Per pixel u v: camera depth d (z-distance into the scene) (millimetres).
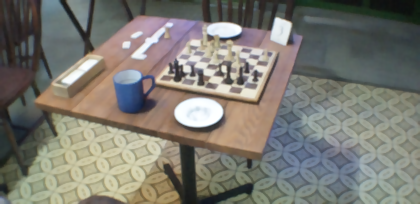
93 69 1222
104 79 1221
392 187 1813
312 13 3637
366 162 1974
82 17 3696
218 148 971
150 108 1087
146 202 1774
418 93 2525
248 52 1330
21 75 1862
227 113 1066
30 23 2455
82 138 2157
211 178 1906
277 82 1197
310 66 2824
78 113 1077
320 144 2105
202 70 1143
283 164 1982
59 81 1157
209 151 2071
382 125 2234
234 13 3677
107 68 1279
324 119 2292
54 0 4209
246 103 1104
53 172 1922
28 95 2535
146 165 1982
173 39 1454
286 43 1422
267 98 1125
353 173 1911
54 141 2131
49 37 3331
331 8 3509
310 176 1905
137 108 1069
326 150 2063
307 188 1838
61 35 3354
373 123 2252
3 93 1722
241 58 1295
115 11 3789
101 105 1101
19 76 1854
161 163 1995
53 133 2143
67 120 2298
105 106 1097
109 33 3343
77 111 1077
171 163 1995
